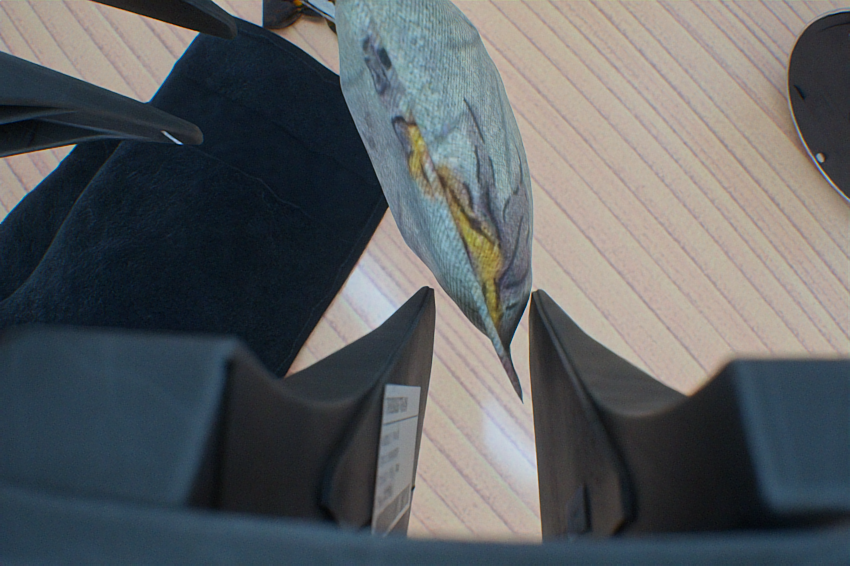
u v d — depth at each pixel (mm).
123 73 327
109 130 170
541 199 322
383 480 93
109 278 275
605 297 318
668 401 78
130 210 288
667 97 328
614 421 70
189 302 281
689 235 322
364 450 80
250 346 296
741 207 323
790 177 325
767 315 318
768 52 332
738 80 330
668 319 317
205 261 285
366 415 79
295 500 55
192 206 291
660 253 320
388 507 100
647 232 321
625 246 321
